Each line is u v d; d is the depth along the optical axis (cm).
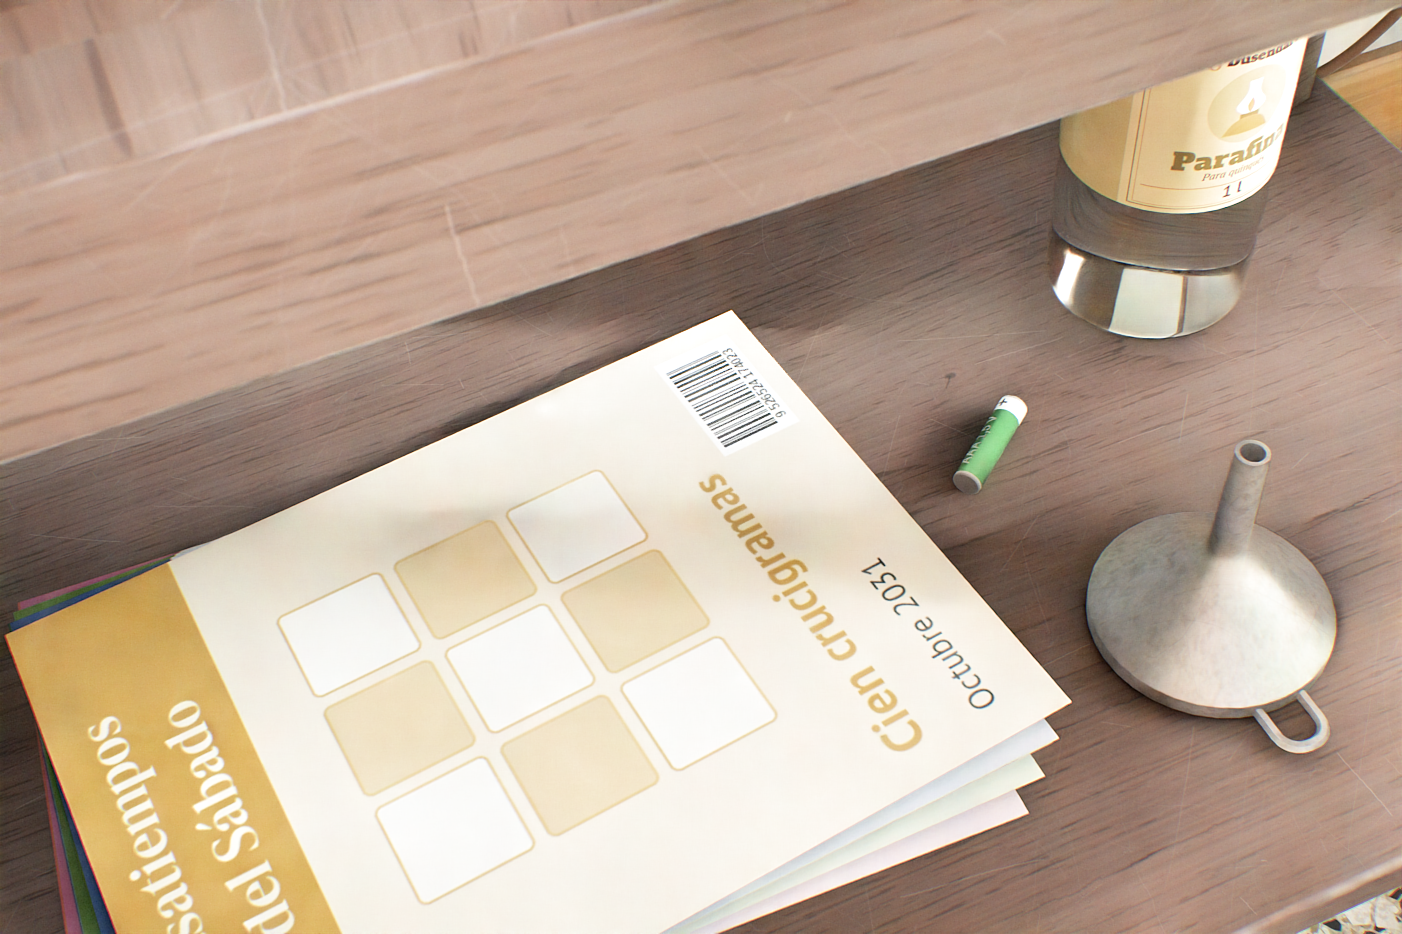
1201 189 61.8
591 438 64.4
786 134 20.8
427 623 59.3
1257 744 56.1
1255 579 56.1
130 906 52.9
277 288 19.4
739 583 59.7
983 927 52.5
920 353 68.5
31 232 17.6
